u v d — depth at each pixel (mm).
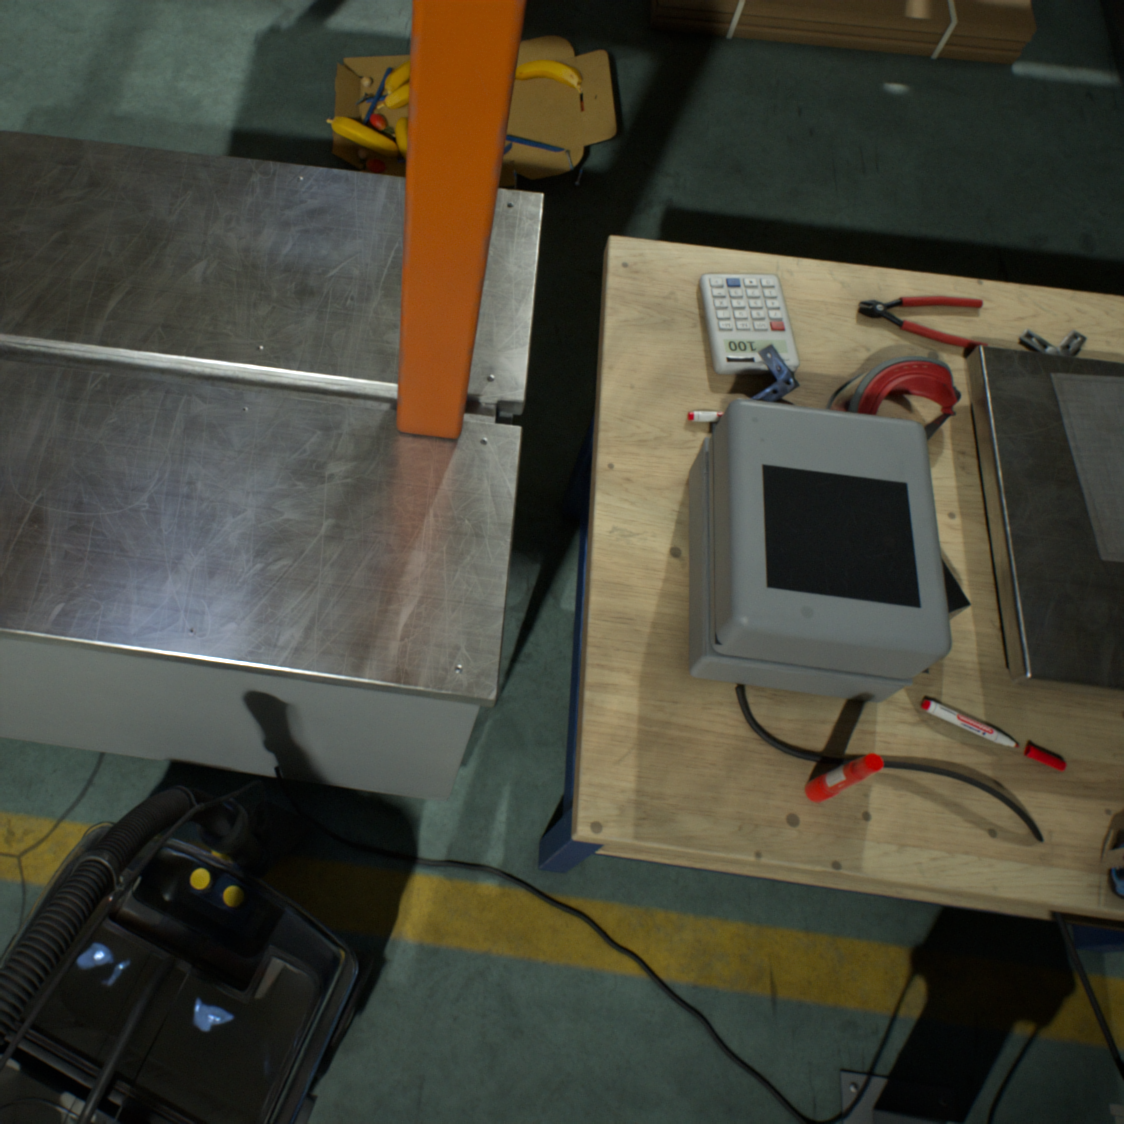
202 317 1199
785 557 989
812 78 2457
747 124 2384
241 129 2343
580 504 1859
